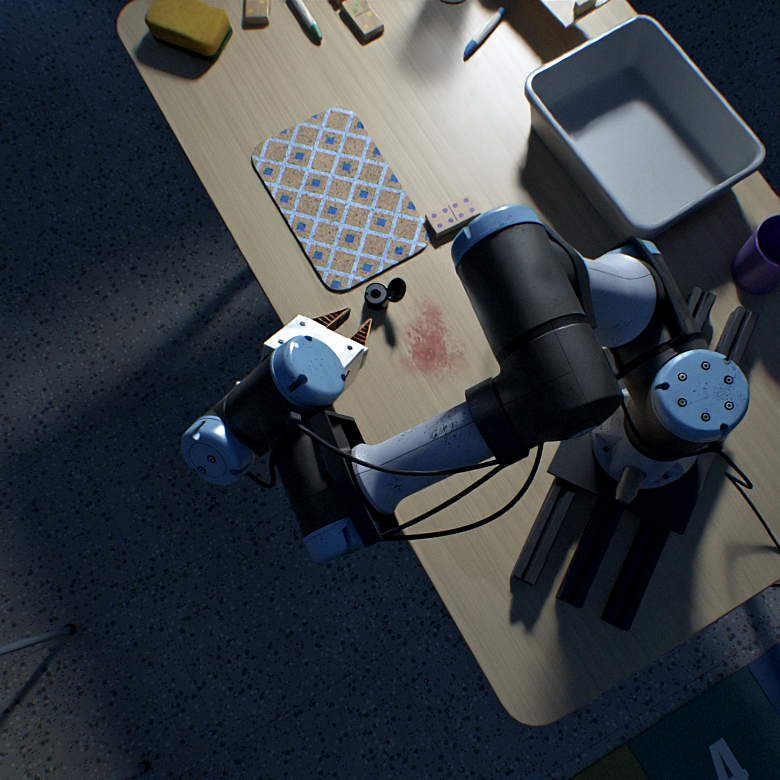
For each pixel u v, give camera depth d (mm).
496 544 855
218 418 594
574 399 470
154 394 1627
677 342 664
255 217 943
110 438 1605
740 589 846
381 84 986
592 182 881
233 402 580
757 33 1841
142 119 1777
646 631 835
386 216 941
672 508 829
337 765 1465
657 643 832
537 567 820
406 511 863
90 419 1614
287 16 1010
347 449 555
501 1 1017
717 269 932
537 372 480
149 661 1505
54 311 1668
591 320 533
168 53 996
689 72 911
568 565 850
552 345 478
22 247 1702
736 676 1497
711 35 1839
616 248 687
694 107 937
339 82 987
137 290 1680
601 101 980
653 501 831
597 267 585
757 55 1828
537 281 487
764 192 956
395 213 942
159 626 1520
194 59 994
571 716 1488
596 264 590
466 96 983
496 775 1463
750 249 864
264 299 1677
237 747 1470
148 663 1504
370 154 960
